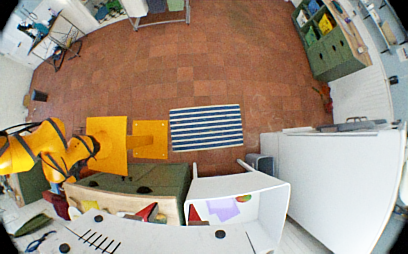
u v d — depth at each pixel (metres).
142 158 1.340
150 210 0.091
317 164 0.576
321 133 0.555
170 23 1.446
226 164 1.396
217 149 1.398
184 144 1.373
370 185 0.197
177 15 1.461
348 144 0.361
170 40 1.431
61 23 0.795
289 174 0.861
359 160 0.286
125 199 0.447
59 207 0.541
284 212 0.533
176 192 0.575
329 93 1.502
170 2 1.031
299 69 1.539
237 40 1.489
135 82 1.377
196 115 1.396
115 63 1.370
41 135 0.183
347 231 0.231
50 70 1.256
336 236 0.284
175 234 0.051
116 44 1.382
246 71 1.468
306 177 0.663
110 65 1.364
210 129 1.398
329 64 1.100
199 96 1.415
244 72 1.466
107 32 1.382
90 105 1.319
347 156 0.362
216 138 1.397
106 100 1.340
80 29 1.180
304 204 0.632
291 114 1.482
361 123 0.357
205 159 1.384
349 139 0.356
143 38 1.411
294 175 0.796
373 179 0.188
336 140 0.441
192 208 0.100
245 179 0.711
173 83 1.404
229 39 1.482
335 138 0.448
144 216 0.077
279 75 1.501
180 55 1.428
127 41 1.395
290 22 1.608
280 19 1.590
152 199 0.457
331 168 0.461
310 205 0.572
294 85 1.512
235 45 1.482
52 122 0.232
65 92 1.287
